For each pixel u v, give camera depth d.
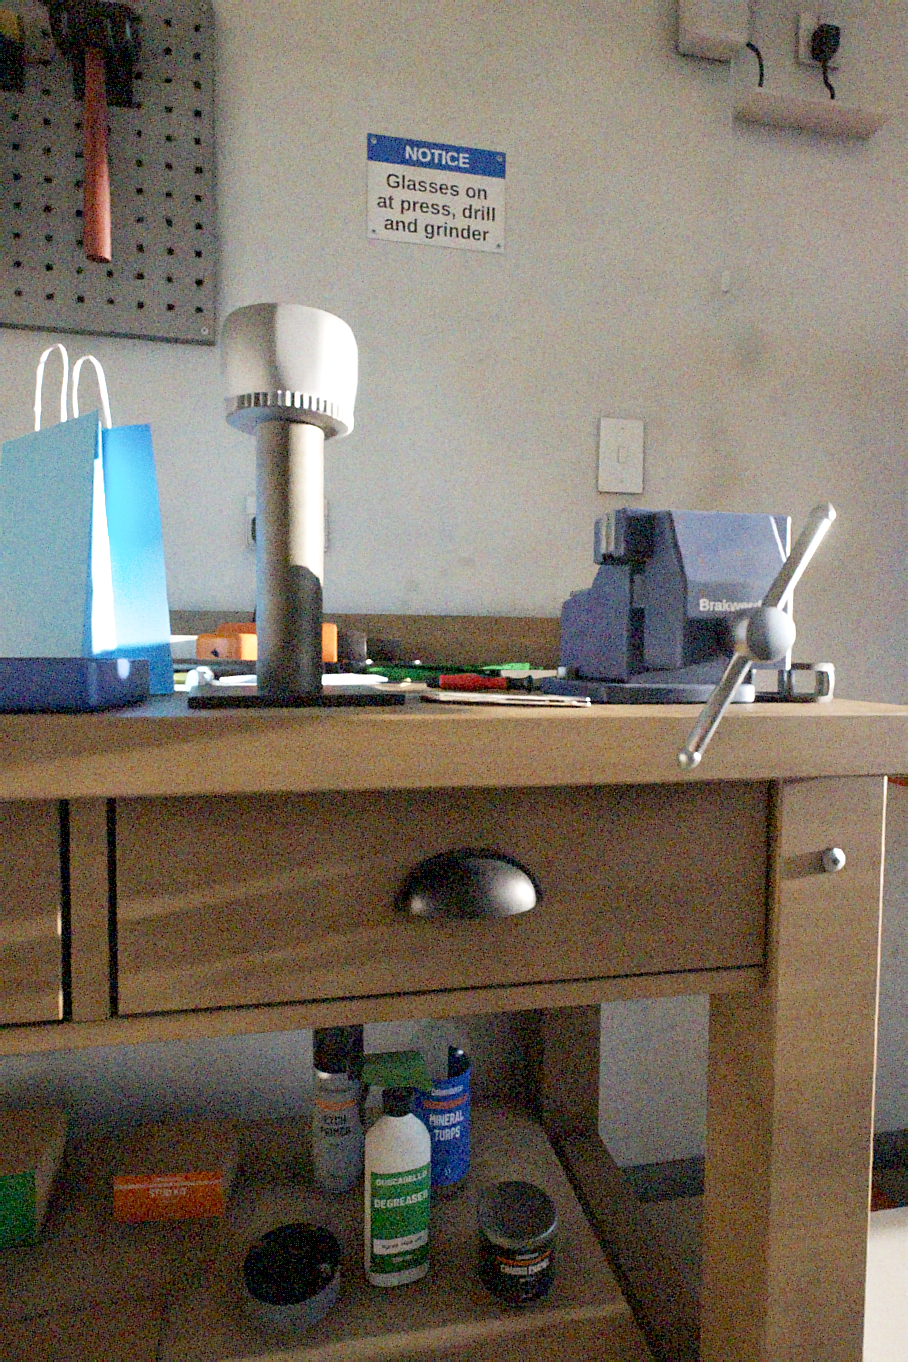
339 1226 0.891
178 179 1.019
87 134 0.951
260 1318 0.755
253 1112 1.122
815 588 1.261
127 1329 0.749
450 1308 0.781
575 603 0.634
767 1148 0.552
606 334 1.168
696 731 0.440
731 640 0.444
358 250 1.089
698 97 1.178
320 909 0.485
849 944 0.554
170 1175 0.895
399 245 1.100
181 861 0.466
